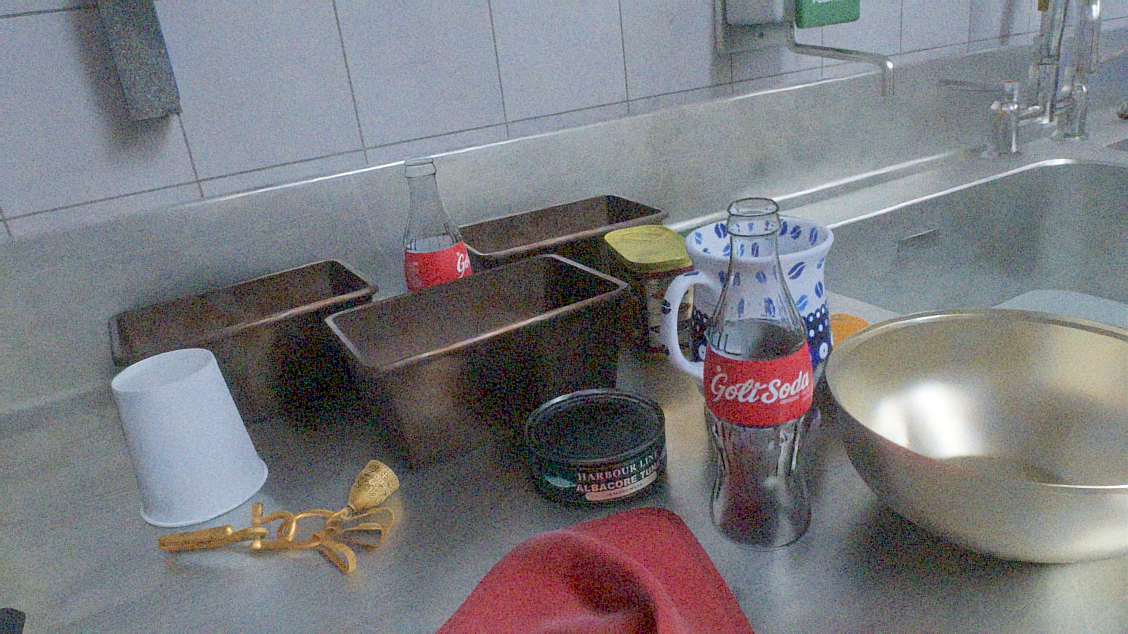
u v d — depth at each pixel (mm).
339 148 707
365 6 683
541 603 355
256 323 531
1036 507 290
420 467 475
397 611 363
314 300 660
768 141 929
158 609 382
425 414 462
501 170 769
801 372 337
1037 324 419
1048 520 291
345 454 510
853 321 495
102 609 386
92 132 608
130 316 586
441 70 733
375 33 694
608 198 774
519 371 488
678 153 869
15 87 574
